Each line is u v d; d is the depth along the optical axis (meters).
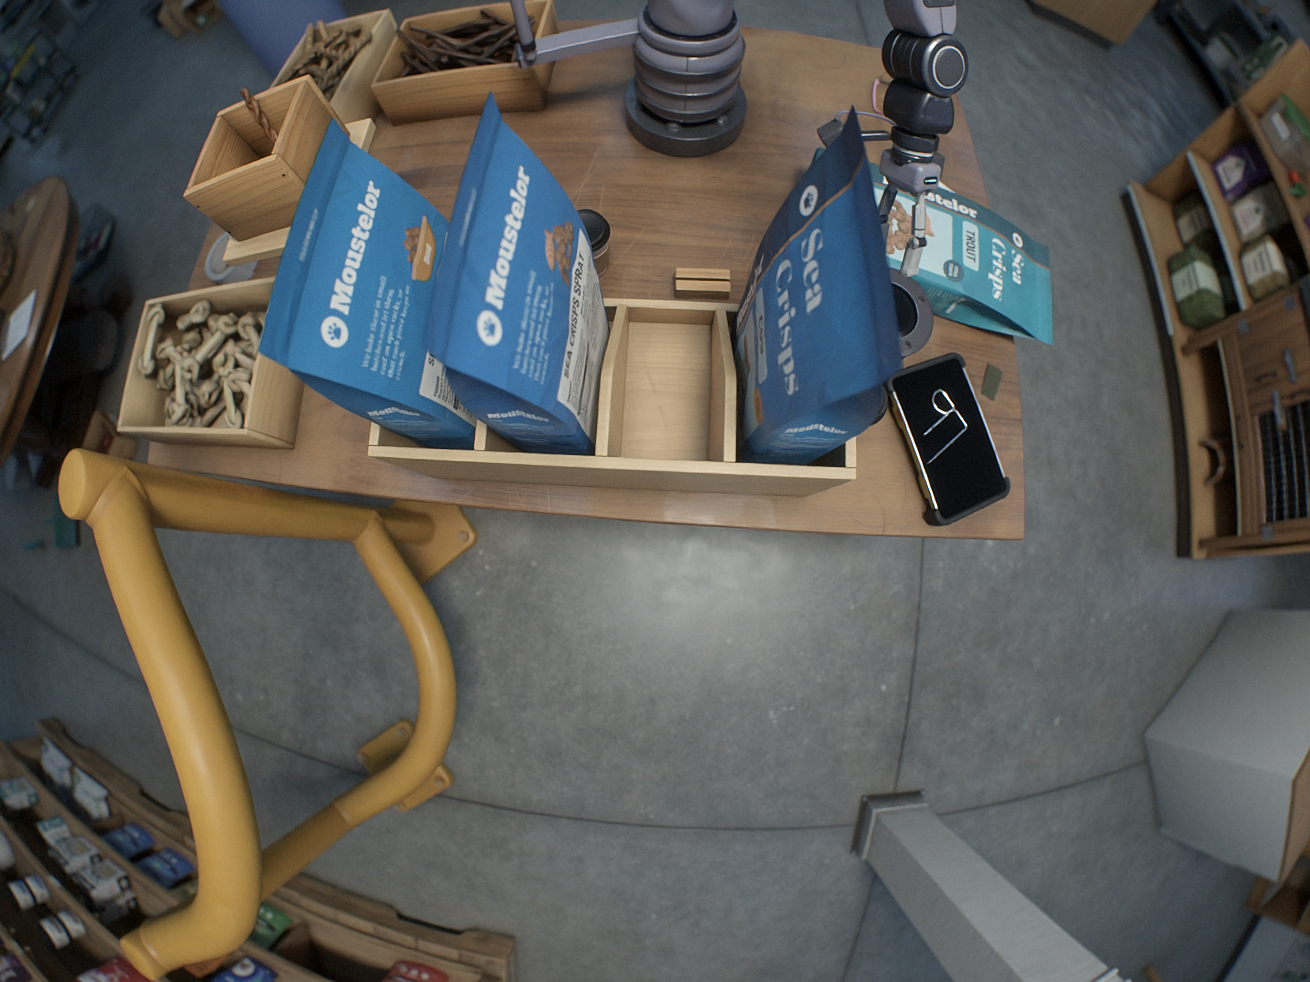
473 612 1.380
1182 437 1.352
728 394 0.535
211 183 0.345
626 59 0.842
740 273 0.760
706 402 0.715
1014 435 0.713
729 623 1.364
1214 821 0.814
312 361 0.325
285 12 1.356
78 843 0.756
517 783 1.299
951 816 1.241
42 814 0.801
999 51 1.722
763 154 0.797
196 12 1.915
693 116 0.719
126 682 1.333
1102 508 1.381
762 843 1.255
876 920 1.185
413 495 0.717
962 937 0.637
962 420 0.680
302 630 1.374
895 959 1.146
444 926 1.207
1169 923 1.001
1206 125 1.727
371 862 1.246
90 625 1.369
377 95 0.742
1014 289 0.676
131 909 0.729
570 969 1.179
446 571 1.399
